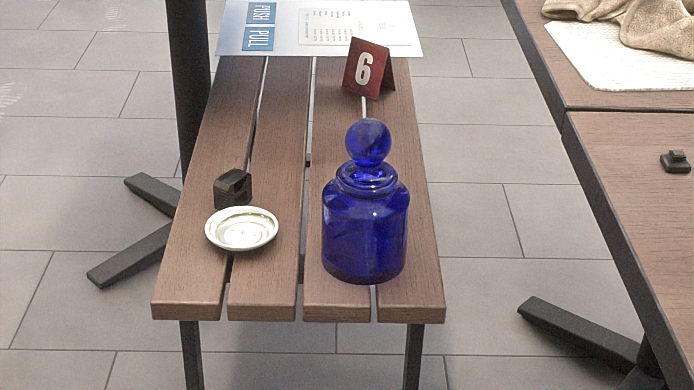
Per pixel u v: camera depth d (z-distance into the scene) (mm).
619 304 1748
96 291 1743
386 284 1072
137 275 1789
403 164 1317
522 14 1001
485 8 3135
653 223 650
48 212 1974
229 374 1557
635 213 660
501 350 1627
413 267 1102
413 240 1151
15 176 2100
